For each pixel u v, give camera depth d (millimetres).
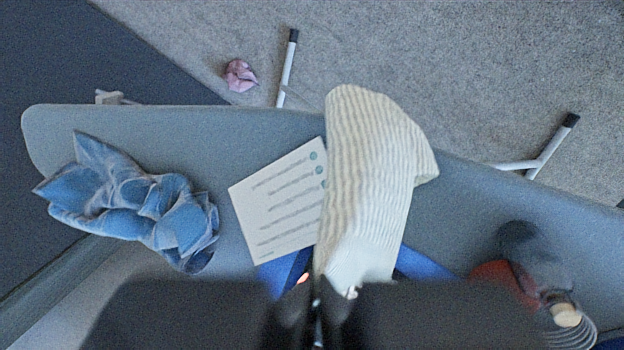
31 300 559
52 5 1009
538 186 278
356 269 160
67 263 593
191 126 347
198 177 379
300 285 111
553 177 981
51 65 851
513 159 989
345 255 147
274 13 986
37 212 606
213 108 335
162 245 367
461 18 856
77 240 609
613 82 829
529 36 833
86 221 381
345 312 80
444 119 992
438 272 341
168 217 344
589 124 888
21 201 605
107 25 1081
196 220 347
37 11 958
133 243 1078
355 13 923
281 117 313
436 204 309
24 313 566
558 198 275
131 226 399
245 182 356
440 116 992
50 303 638
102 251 713
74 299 867
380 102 242
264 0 976
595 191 966
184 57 1144
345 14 932
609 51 802
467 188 292
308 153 313
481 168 283
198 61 1136
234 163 354
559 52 831
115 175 365
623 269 287
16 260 543
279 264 405
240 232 403
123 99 428
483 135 981
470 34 867
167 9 1077
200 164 369
